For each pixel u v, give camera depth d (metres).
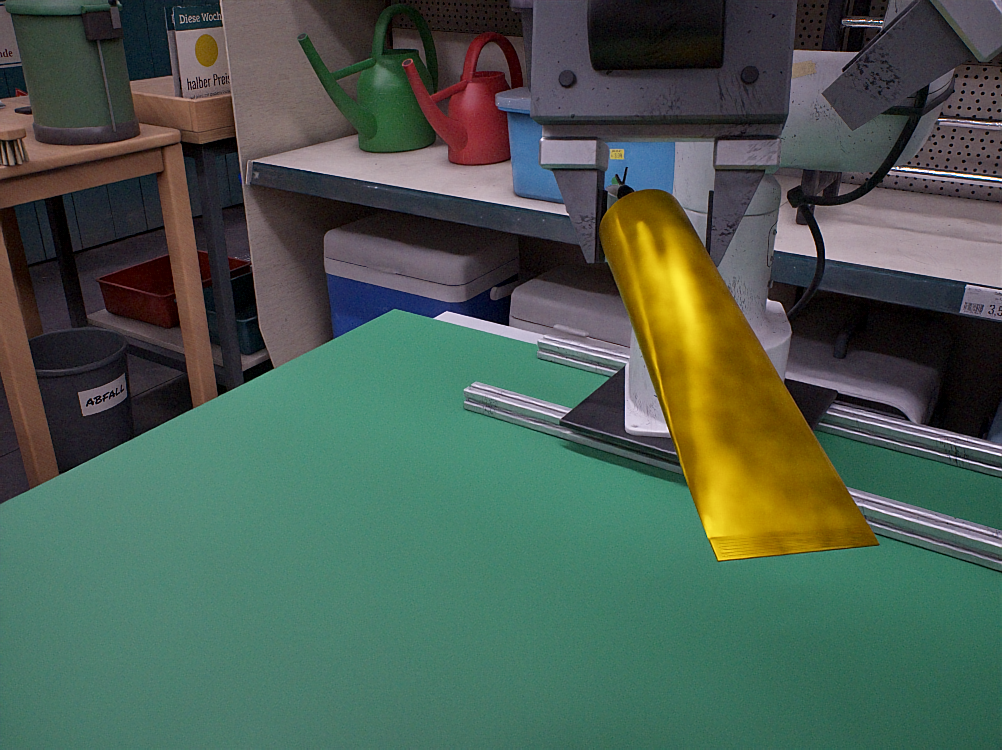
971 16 0.247
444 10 2.032
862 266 1.291
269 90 1.873
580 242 0.376
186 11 1.819
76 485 0.711
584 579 0.610
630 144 1.456
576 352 0.897
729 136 0.356
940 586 0.606
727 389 0.306
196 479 0.719
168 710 0.507
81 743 0.487
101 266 3.373
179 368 2.178
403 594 0.595
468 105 1.783
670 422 0.301
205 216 1.928
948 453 0.744
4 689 0.522
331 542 0.645
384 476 0.724
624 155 1.469
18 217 3.264
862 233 1.428
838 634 0.564
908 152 0.625
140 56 3.522
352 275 1.961
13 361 1.599
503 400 0.798
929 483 0.719
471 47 1.782
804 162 0.649
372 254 1.912
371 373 0.892
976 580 0.612
